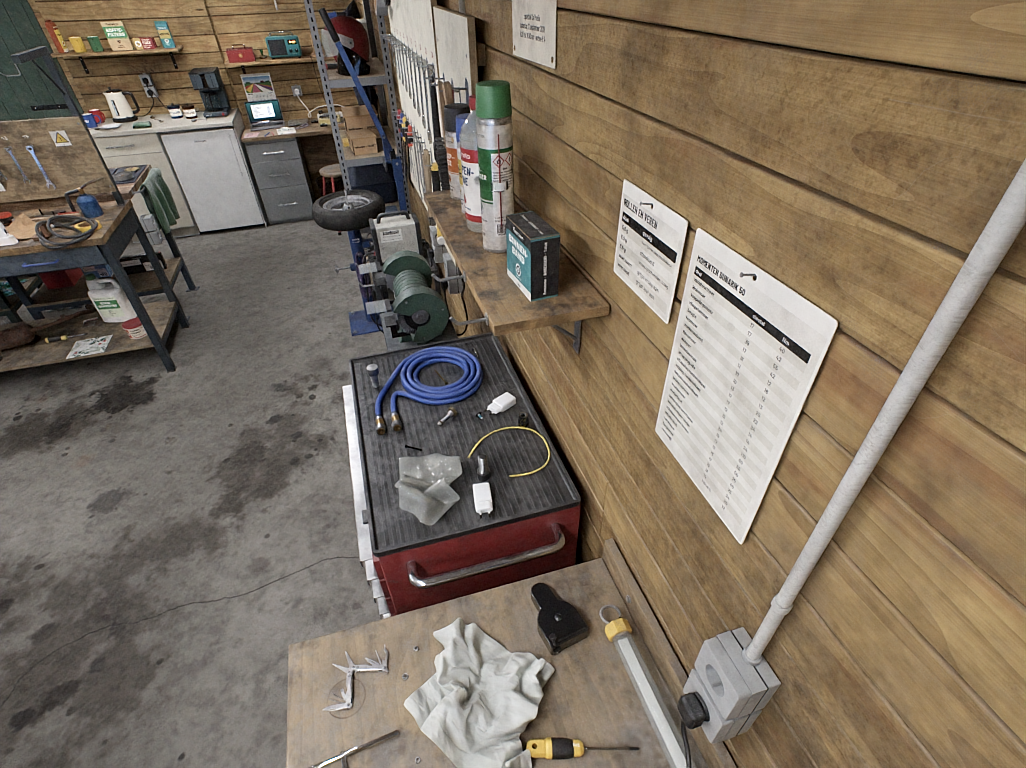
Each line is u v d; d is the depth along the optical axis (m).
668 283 0.690
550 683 0.940
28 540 2.283
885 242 0.400
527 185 1.180
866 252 0.417
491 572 1.233
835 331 0.463
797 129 0.457
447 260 2.180
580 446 1.196
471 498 1.182
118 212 2.919
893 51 0.368
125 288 2.850
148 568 2.157
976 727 0.413
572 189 0.944
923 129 0.360
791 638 0.607
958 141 0.342
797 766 0.649
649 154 0.683
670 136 0.632
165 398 3.009
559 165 0.979
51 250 2.622
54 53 4.069
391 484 1.220
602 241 0.873
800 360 0.497
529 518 1.142
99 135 4.142
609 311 0.901
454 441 1.322
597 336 0.979
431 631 1.019
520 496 1.184
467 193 1.080
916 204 0.374
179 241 4.735
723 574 0.722
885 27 0.370
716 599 0.754
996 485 0.361
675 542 0.842
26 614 2.021
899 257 0.392
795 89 0.451
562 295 0.913
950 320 0.345
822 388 0.488
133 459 2.641
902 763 0.491
